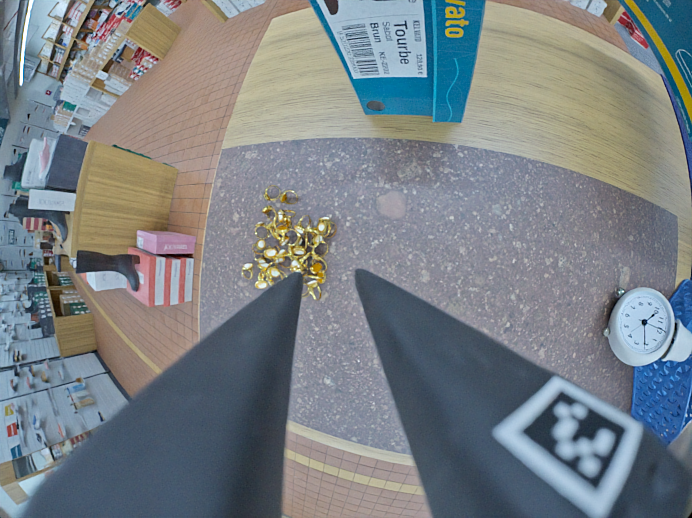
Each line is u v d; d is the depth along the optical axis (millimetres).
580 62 147
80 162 741
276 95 288
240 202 295
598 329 157
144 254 1090
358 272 94
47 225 1187
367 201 244
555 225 182
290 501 1191
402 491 950
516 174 196
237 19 1478
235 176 300
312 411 261
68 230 817
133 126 1982
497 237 204
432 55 131
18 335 1221
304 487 1150
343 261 251
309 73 273
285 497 1204
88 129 3398
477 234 210
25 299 2090
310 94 271
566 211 177
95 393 1616
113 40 1190
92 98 2212
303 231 246
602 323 156
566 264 177
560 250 180
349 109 254
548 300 184
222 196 307
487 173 206
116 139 2211
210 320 312
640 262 134
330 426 253
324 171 259
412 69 152
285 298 64
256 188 288
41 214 605
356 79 181
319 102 266
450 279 218
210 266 311
